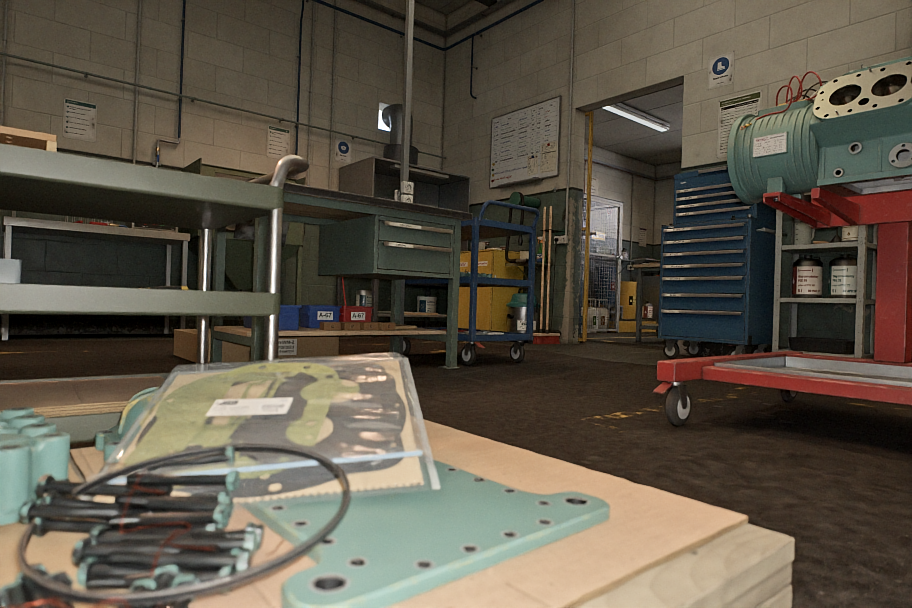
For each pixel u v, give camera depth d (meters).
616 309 8.262
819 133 1.616
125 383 1.116
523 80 5.978
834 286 3.541
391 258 2.847
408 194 3.692
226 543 0.421
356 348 4.183
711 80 4.408
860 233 3.365
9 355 3.019
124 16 4.827
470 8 6.676
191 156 5.191
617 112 7.064
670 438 1.575
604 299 8.409
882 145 1.534
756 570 0.483
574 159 5.444
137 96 4.884
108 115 4.769
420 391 2.266
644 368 3.422
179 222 1.232
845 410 2.128
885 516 1.007
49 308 0.807
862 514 1.015
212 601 0.379
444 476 0.624
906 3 3.467
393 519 0.496
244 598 0.384
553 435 1.568
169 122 5.068
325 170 6.037
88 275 4.702
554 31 5.664
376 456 0.552
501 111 6.224
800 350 3.629
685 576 0.451
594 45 5.281
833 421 1.900
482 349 4.468
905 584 0.752
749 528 0.555
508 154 6.104
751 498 1.086
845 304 3.681
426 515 0.508
